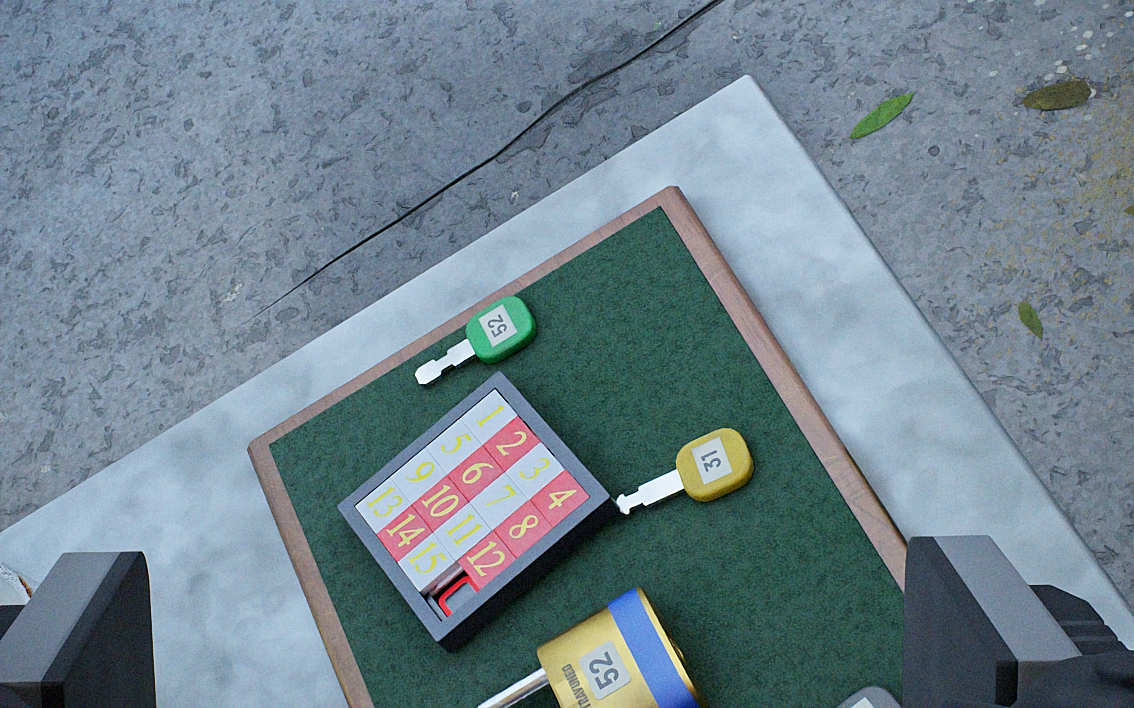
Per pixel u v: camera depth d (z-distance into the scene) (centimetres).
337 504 82.9
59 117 191.4
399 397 84.4
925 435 76.3
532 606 77.2
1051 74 153.0
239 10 189.7
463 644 77.4
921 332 78.5
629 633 72.8
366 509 80.9
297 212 174.2
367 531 80.3
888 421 77.1
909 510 75.0
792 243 82.8
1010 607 17.2
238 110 183.1
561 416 81.0
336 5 185.3
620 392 80.5
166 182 181.8
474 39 176.8
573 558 77.5
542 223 88.1
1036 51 154.6
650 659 72.0
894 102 156.9
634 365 80.9
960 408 76.3
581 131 167.1
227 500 86.8
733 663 73.0
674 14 169.8
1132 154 147.0
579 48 171.8
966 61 156.5
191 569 85.7
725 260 82.4
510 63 173.8
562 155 166.6
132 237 179.9
